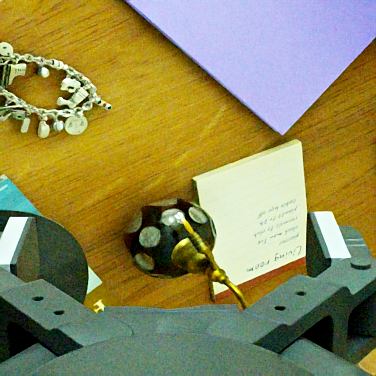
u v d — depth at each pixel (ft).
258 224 2.855
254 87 2.597
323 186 2.959
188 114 2.571
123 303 2.763
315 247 0.905
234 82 2.555
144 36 2.392
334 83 2.786
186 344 0.547
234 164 2.716
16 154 2.361
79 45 2.312
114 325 0.681
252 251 2.894
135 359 0.534
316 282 0.759
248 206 2.801
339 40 2.674
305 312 0.712
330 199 3.002
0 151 2.335
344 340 0.778
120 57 2.385
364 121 2.920
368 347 0.822
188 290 2.871
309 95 2.711
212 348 0.546
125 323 0.684
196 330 0.725
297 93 2.685
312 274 0.931
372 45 2.793
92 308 2.679
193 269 2.454
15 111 2.283
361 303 0.815
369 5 2.671
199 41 2.439
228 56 2.506
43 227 2.461
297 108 2.710
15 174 2.386
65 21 2.265
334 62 2.702
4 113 2.294
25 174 2.400
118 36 2.355
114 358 0.539
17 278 0.808
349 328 0.828
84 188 2.510
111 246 2.644
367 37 2.721
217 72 2.512
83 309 0.721
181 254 2.469
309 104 2.726
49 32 2.258
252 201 2.800
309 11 2.574
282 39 2.571
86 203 2.535
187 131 2.595
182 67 2.492
